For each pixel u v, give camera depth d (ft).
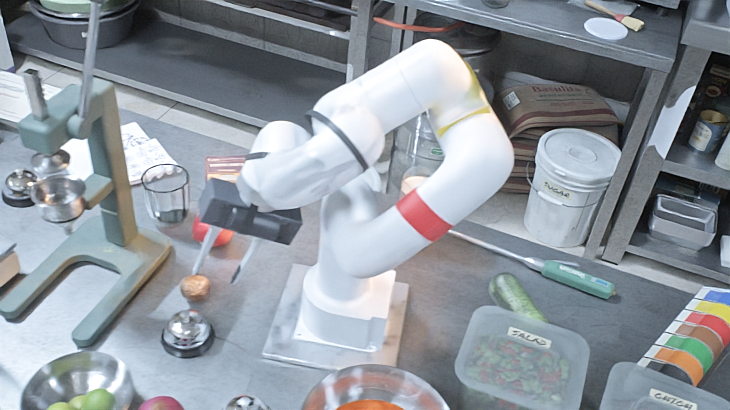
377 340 3.843
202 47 11.244
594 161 8.434
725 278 8.357
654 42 7.201
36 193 3.623
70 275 4.169
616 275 4.490
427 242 3.150
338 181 3.047
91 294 4.075
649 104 7.330
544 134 8.736
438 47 3.011
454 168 2.965
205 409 3.580
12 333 3.837
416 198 3.021
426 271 4.398
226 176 4.767
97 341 3.838
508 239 4.665
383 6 9.148
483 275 4.407
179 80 10.497
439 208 3.021
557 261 4.456
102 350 3.797
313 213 4.717
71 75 11.057
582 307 4.270
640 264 8.840
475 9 7.465
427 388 3.447
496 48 9.779
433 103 3.084
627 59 7.142
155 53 11.010
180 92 10.266
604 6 7.693
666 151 7.692
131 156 4.946
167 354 3.808
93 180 3.905
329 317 3.750
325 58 11.106
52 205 3.547
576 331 4.128
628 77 9.440
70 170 4.812
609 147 8.665
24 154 4.954
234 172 4.804
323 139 2.967
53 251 4.202
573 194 8.388
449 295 4.265
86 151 4.970
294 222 3.412
